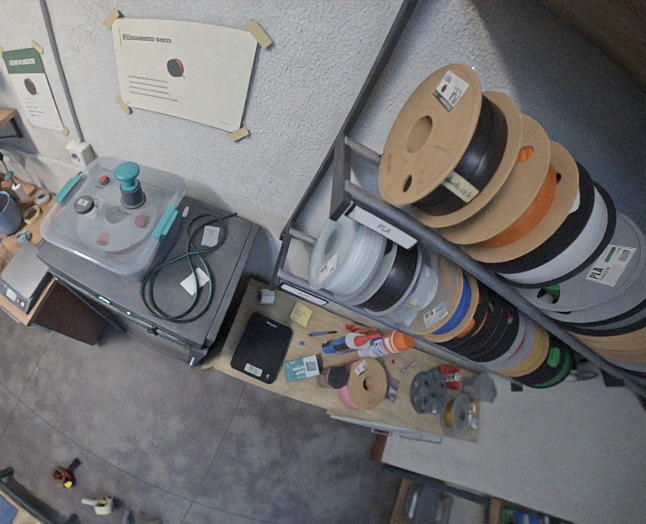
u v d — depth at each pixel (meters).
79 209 0.486
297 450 1.259
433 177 0.169
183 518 1.008
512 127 0.107
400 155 0.244
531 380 0.293
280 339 0.802
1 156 0.898
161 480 1.134
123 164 0.447
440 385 0.664
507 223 0.137
